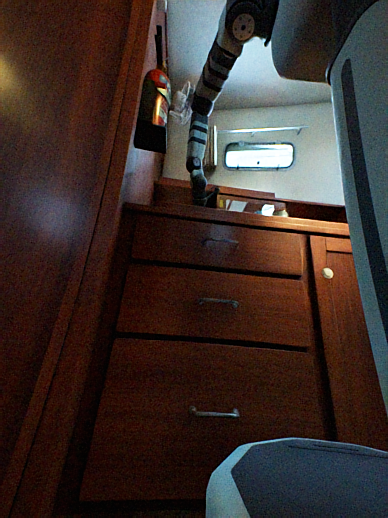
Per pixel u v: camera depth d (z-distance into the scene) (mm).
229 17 695
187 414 564
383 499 316
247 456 390
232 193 1395
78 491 516
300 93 1574
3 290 462
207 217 758
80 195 550
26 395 414
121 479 514
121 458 524
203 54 1414
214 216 763
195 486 526
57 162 570
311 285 742
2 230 500
